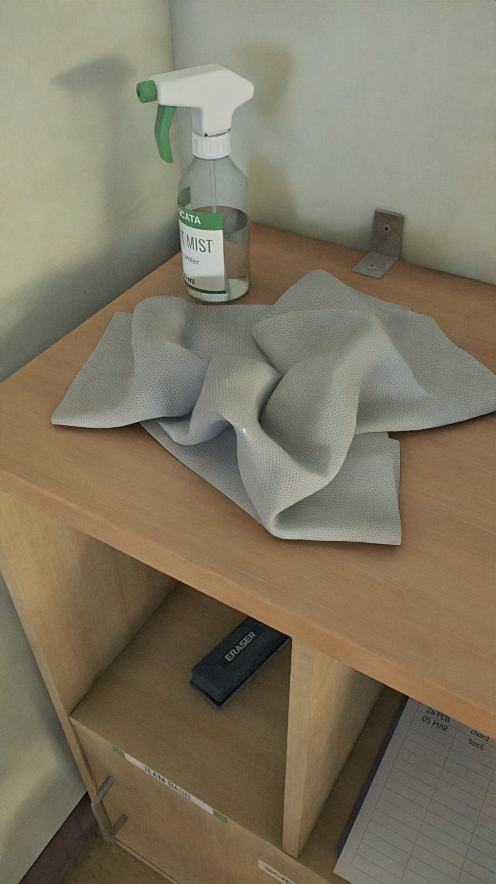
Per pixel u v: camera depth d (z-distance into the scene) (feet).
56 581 2.360
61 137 2.086
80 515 1.607
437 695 1.297
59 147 2.093
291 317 1.924
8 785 3.081
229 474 1.660
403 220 2.284
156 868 3.500
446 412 1.768
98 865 3.832
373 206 2.322
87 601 2.575
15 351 2.225
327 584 1.439
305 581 1.445
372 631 1.359
